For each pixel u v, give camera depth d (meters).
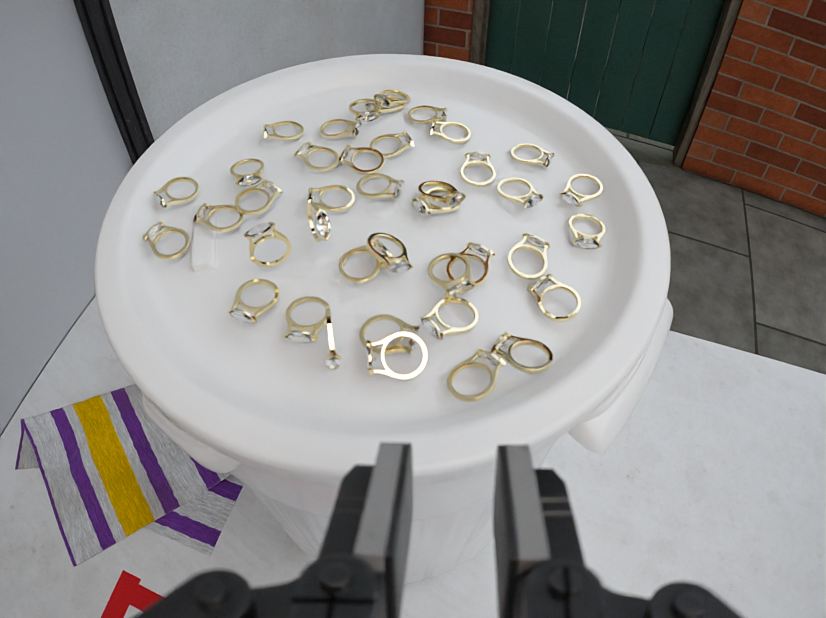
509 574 0.086
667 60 1.793
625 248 0.282
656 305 0.251
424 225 0.301
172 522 0.544
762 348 1.544
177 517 0.547
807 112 1.634
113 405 0.619
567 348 0.251
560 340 0.256
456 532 0.363
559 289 0.269
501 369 0.247
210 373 0.242
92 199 0.675
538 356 0.251
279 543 0.536
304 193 0.317
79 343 0.679
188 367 0.237
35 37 0.499
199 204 0.313
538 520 0.094
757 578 0.497
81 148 0.628
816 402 0.621
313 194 0.316
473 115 0.365
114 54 0.601
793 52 1.503
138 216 0.294
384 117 0.363
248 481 0.281
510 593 0.088
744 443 0.593
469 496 0.267
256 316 0.253
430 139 0.348
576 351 0.245
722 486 0.563
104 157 0.674
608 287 0.272
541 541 0.089
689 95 1.861
